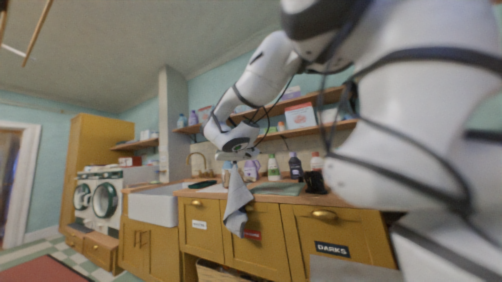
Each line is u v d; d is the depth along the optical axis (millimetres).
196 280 815
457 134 115
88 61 1512
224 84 1577
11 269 1210
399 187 121
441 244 137
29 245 1625
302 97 917
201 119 1380
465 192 109
